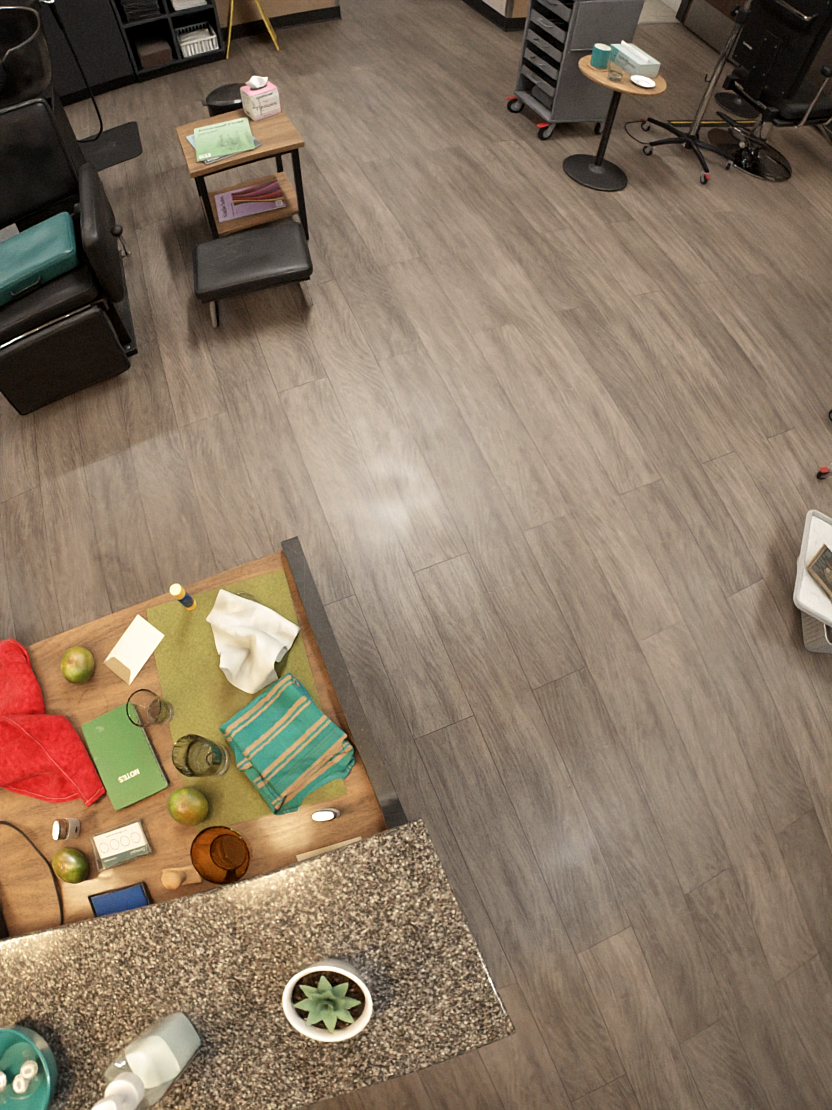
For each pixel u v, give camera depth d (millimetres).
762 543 1907
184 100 2902
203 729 953
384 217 2419
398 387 2091
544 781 1645
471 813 1615
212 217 2062
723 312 2283
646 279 2326
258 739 932
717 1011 1373
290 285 2265
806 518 1783
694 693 1730
